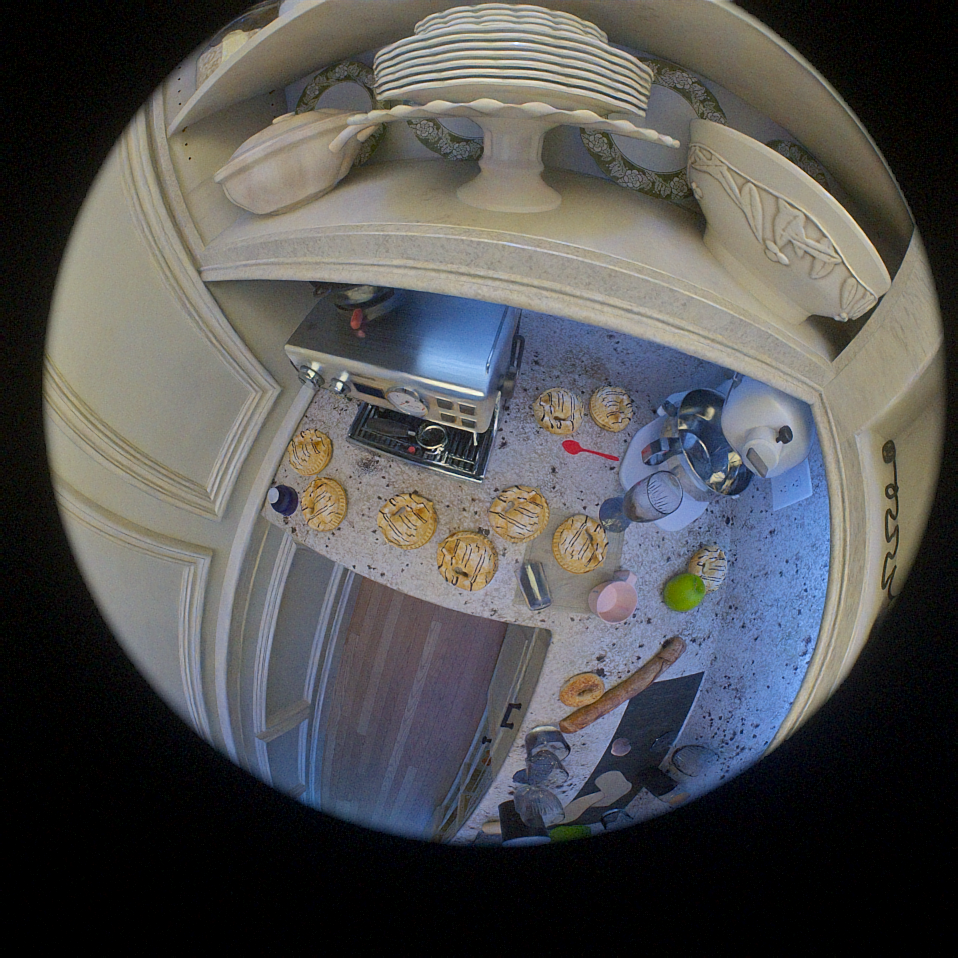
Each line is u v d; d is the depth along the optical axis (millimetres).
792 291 143
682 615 410
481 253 200
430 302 381
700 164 154
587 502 575
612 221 229
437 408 349
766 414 244
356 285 302
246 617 380
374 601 1096
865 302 70
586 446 648
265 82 122
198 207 201
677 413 478
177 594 186
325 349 331
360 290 344
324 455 569
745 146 91
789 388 182
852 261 61
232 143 190
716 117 167
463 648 998
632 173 303
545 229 204
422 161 351
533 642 565
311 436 584
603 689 312
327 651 779
